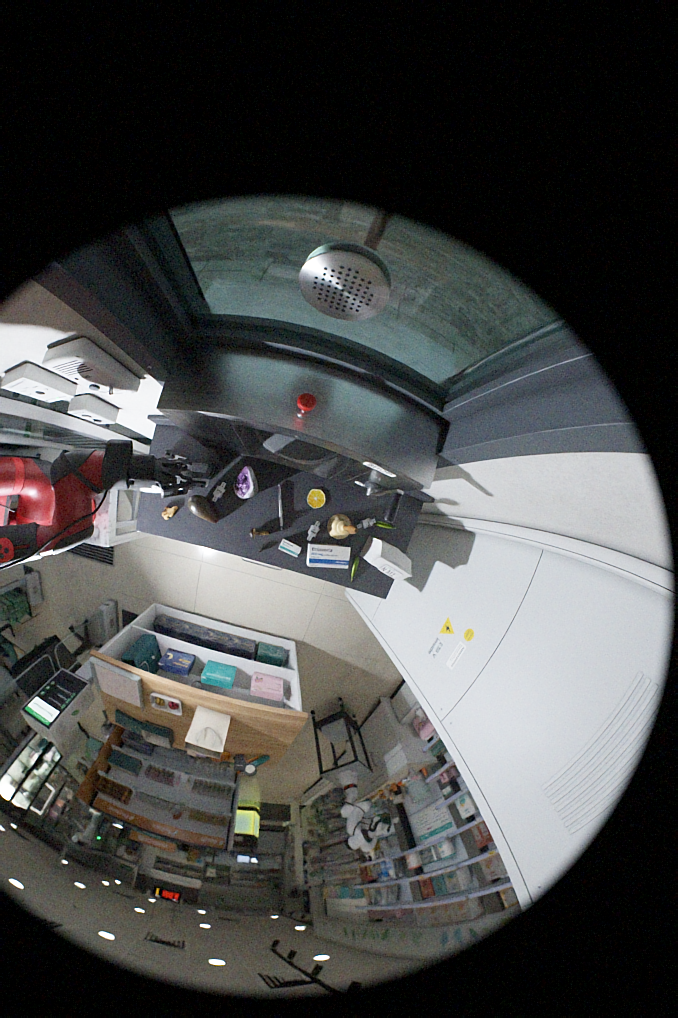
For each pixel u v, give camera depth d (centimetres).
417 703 171.7
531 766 18.6
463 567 57.8
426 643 68.4
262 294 18.3
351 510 64.6
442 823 101.6
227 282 16.4
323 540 68.6
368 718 230.8
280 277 66.1
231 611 181.2
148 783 175.2
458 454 25.9
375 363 24.4
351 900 110.3
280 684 141.0
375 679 209.1
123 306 9.1
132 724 114.2
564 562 23.1
